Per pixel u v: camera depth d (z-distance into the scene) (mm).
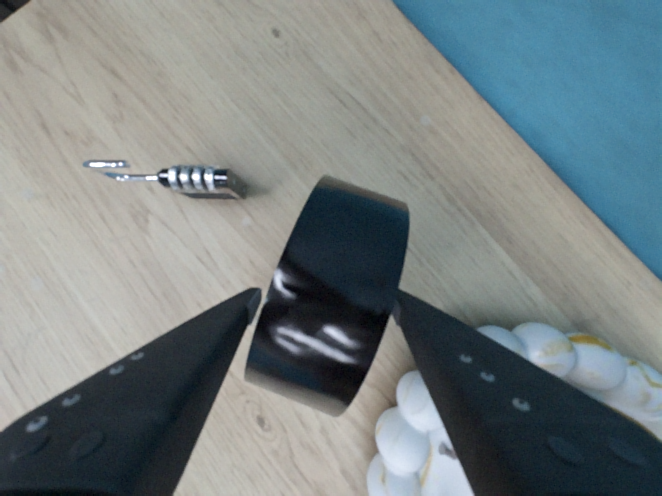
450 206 227
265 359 103
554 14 167
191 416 60
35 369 227
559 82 190
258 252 229
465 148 231
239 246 230
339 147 234
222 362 78
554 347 178
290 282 97
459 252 224
